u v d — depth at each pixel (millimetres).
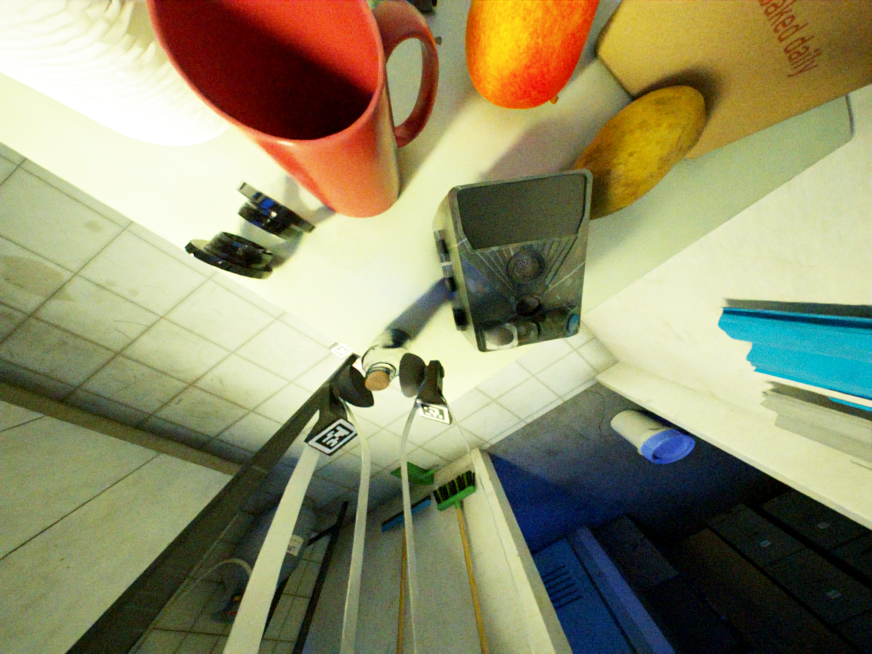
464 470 1248
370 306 204
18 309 770
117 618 178
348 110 134
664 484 1775
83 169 146
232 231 169
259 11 84
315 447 98
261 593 60
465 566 867
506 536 868
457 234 117
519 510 1638
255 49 94
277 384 1005
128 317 825
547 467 1493
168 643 832
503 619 691
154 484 858
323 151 89
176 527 809
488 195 110
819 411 488
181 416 1001
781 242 320
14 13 78
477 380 252
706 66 136
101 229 720
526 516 1680
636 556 1650
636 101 129
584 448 1470
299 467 88
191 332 874
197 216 163
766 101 136
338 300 198
